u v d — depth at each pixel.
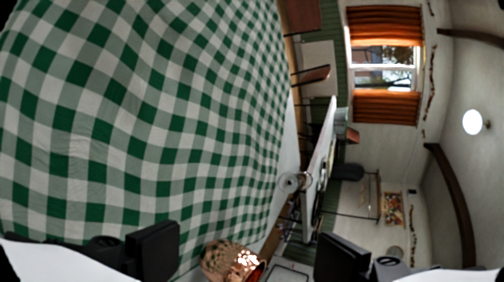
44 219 0.062
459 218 1.011
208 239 0.272
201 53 0.235
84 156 0.113
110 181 0.138
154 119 0.184
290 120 0.598
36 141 0.065
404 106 2.294
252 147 0.386
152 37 0.163
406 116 2.352
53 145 0.083
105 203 0.130
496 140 0.575
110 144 0.138
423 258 1.531
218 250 0.236
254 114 0.384
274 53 0.454
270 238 2.403
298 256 2.484
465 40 0.897
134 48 0.147
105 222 0.127
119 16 0.119
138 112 0.165
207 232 0.270
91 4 0.085
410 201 2.599
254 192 0.407
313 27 0.821
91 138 0.119
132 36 0.141
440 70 1.652
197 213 0.251
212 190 0.280
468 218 0.880
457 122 1.533
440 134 2.118
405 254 1.785
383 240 2.201
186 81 0.220
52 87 0.076
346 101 2.888
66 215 0.088
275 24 0.444
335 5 2.062
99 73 0.118
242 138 0.349
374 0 1.706
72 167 0.101
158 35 0.169
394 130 2.657
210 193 0.276
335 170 3.649
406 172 2.877
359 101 2.677
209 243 0.259
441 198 1.809
